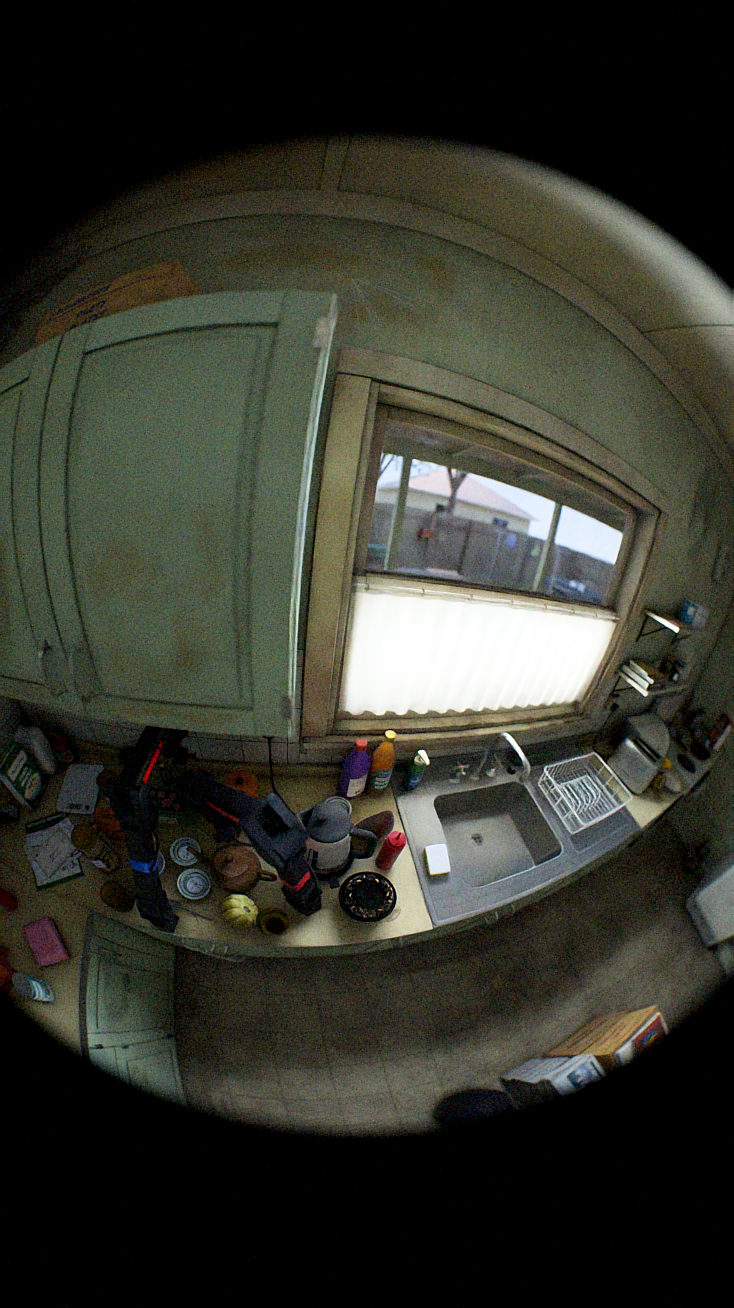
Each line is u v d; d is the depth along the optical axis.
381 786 0.922
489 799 1.078
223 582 0.364
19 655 0.336
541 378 0.522
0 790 0.472
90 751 0.825
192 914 0.475
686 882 0.828
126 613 0.355
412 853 0.765
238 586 0.374
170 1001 0.401
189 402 0.252
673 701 1.320
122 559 0.321
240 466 0.306
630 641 1.028
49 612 0.321
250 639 0.404
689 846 1.097
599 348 0.454
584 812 0.888
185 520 0.319
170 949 0.644
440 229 0.252
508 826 1.019
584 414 0.573
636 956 0.519
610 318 0.361
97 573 0.320
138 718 0.436
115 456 0.258
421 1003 0.655
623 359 0.462
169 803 0.712
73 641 0.351
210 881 0.581
